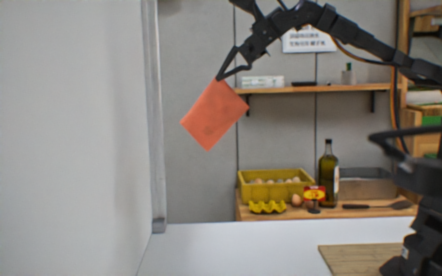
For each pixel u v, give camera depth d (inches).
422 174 13.59
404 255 37.67
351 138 91.92
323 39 88.28
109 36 33.56
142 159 47.14
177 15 87.67
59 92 22.24
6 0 16.75
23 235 17.60
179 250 46.92
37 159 19.22
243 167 92.54
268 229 52.23
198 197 93.40
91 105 28.02
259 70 89.53
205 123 34.64
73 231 23.75
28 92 18.50
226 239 49.55
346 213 74.80
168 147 91.68
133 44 43.81
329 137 91.82
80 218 25.04
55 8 22.03
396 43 89.33
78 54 25.61
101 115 30.44
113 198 33.26
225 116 34.84
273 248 46.71
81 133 25.72
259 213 76.13
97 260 28.32
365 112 91.13
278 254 45.18
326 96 90.52
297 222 54.28
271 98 90.43
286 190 80.68
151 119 51.42
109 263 31.42
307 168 92.76
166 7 87.41
